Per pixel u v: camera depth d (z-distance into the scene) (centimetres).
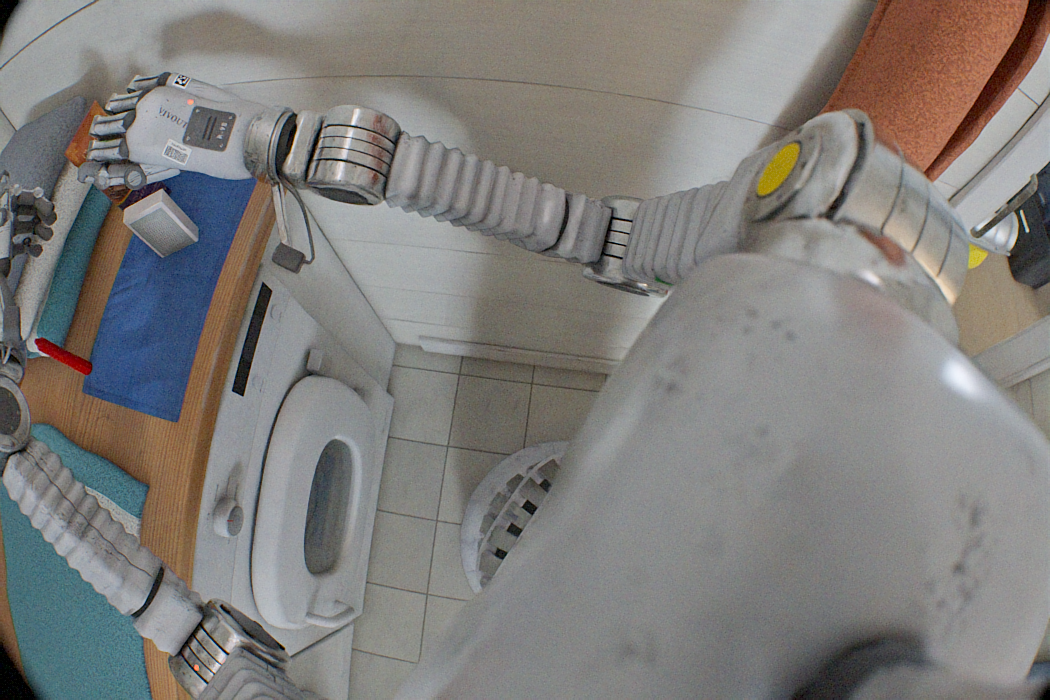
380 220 79.6
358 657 112.5
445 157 39.6
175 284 49.8
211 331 48.2
